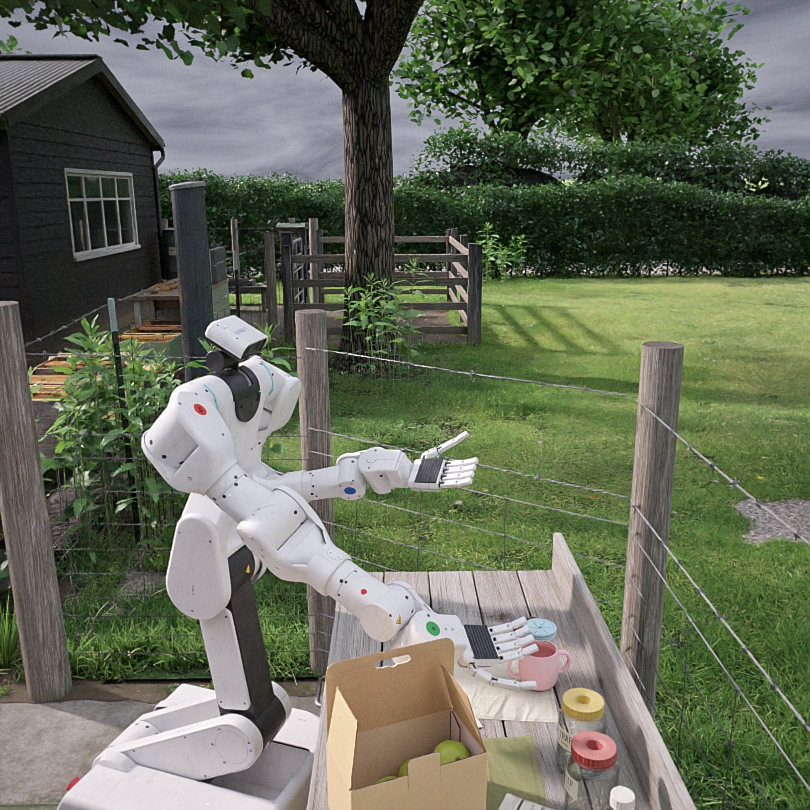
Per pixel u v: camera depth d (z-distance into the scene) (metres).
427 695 1.374
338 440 6.050
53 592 2.913
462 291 10.652
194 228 4.940
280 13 7.083
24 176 8.359
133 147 11.867
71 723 2.852
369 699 1.329
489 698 1.644
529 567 3.963
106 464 4.151
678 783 1.252
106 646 3.161
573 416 6.627
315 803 1.367
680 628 3.262
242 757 1.960
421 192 16.719
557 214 16.578
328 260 9.393
